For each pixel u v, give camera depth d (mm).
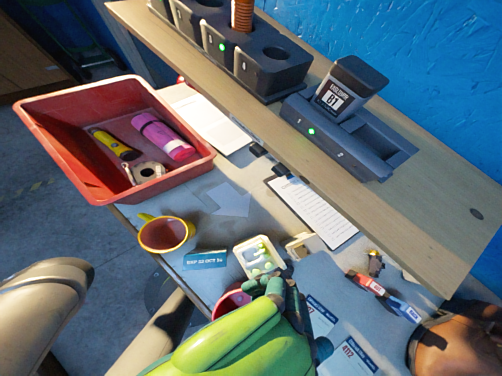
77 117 441
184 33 295
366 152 230
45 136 348
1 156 1239
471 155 311
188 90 581
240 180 497
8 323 124
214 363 84
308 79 328
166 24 314
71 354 949
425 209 265
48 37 1494
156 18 321
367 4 268
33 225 1126
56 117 416
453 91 270
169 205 442
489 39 217
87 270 266
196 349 88
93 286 1066
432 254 240
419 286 470
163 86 1521
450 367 355
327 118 241
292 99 247
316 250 388
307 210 492
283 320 112
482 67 235
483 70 237
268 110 285
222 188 479
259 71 238
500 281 456
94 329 998
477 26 216
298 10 338
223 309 360
